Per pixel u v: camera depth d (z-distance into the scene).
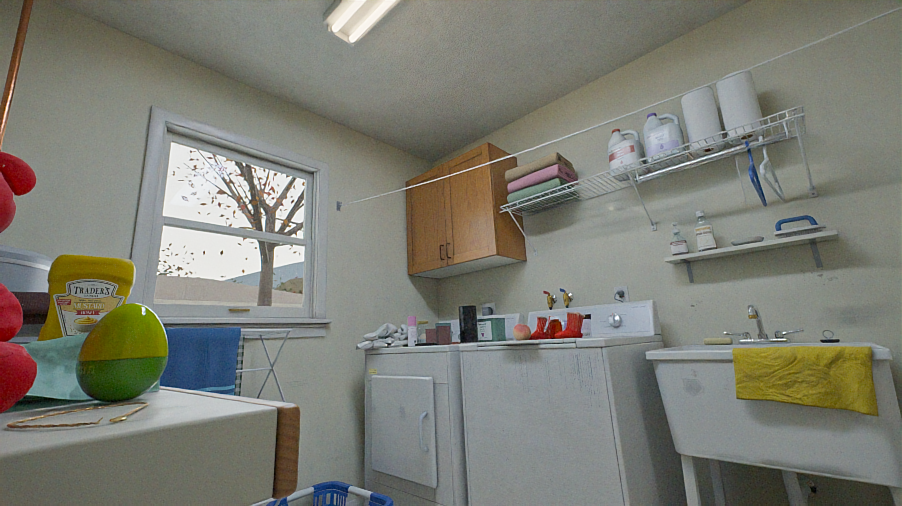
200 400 0.226
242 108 2.193
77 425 0.156
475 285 2.787
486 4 1.789
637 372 1.505
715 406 1.266
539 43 2.039
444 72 2.215
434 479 1.736
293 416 0.184
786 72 1.731
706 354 1.286
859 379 1.046
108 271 0.455
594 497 1.303
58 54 1.670
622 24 1.949
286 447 0.179
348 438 2.270
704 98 1.753
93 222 1.639
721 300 1.776
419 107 2.527
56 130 1.616
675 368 1.349
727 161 1.833
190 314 1.860
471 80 2.294
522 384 1.543
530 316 2.260
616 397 1.319
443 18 1.852
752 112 1.619
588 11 1.860
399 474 1.884
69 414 0.201
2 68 1.543
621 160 1.947
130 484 0.140
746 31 1.855
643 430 1.432
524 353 1.555
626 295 2.056
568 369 1.421
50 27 1.670
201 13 1.769
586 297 2.209
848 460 1.065
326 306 2.328
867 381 1.037
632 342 1.530
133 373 0.240
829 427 1.092
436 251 2.646
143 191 1.770
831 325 1.530
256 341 2.006
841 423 1.077
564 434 1.400
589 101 2.361
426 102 2.479
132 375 0.240
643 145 2.105
